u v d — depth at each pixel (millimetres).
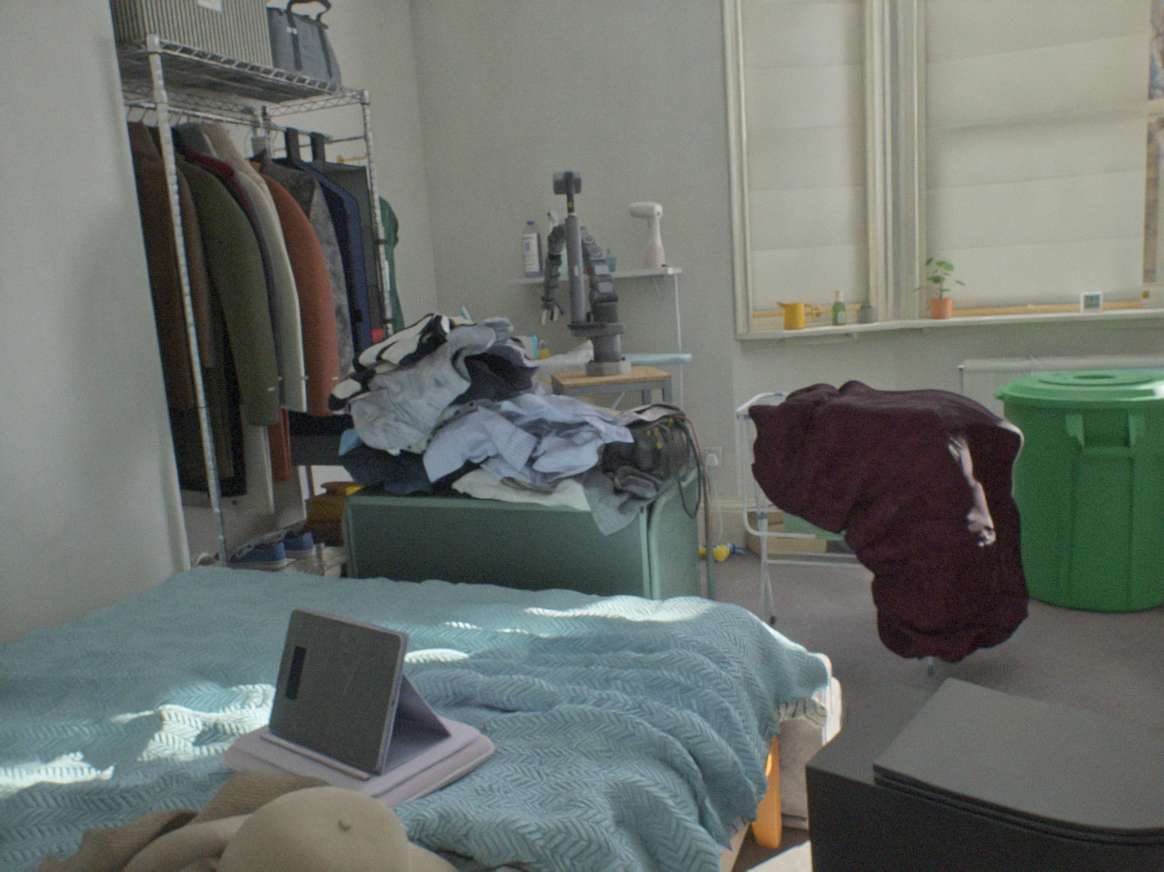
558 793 1178
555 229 3488
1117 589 3016
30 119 2087
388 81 4034
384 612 1936
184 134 2562
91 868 1010
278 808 924
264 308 2381
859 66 3858
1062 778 1337
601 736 1315
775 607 3308
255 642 1733
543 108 4034
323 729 1270
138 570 2359
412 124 4208
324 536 3060
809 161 3879
